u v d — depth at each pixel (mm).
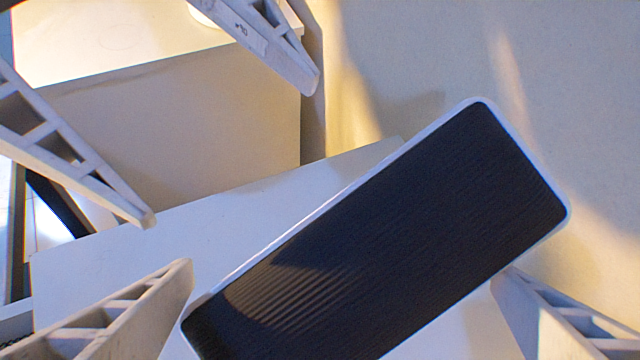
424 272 102
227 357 109
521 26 344
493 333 414
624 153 298
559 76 326
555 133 346
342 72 694
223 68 697
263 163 927
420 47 478
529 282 114
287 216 482
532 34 336
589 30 293
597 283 355
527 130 372
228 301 113
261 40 138
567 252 374
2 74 107
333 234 107
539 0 321
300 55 136
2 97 105
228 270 441
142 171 795
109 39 655
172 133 756
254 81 745
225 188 938
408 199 104
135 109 686
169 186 857
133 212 107
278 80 766
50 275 430
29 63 615
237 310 110
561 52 318
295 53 135
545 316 96
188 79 685
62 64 617
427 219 102
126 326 92
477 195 102
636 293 324
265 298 108
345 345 105
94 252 446
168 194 874
